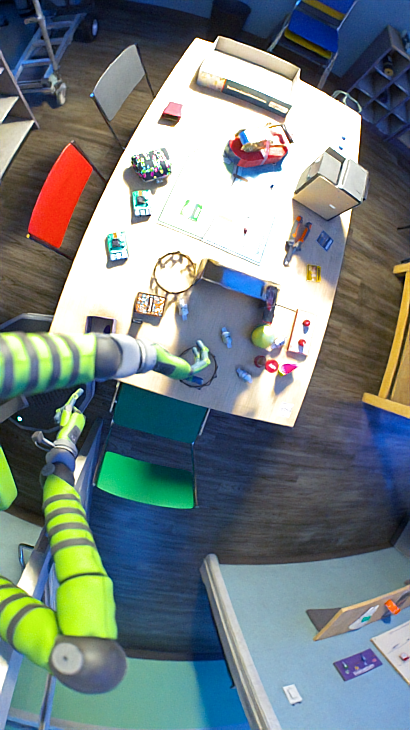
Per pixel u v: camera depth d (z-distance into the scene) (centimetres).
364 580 132.5
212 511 159.8
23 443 141.8
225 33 157.4
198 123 91.2
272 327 92.1
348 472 179.0
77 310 81.8
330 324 179.2
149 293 85.8
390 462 187.3
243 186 92.5
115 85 91.8
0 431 139.4
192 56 92.5
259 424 167.7
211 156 91.1
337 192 79.0
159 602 147.9
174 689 94.0
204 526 158.3
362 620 78.8
